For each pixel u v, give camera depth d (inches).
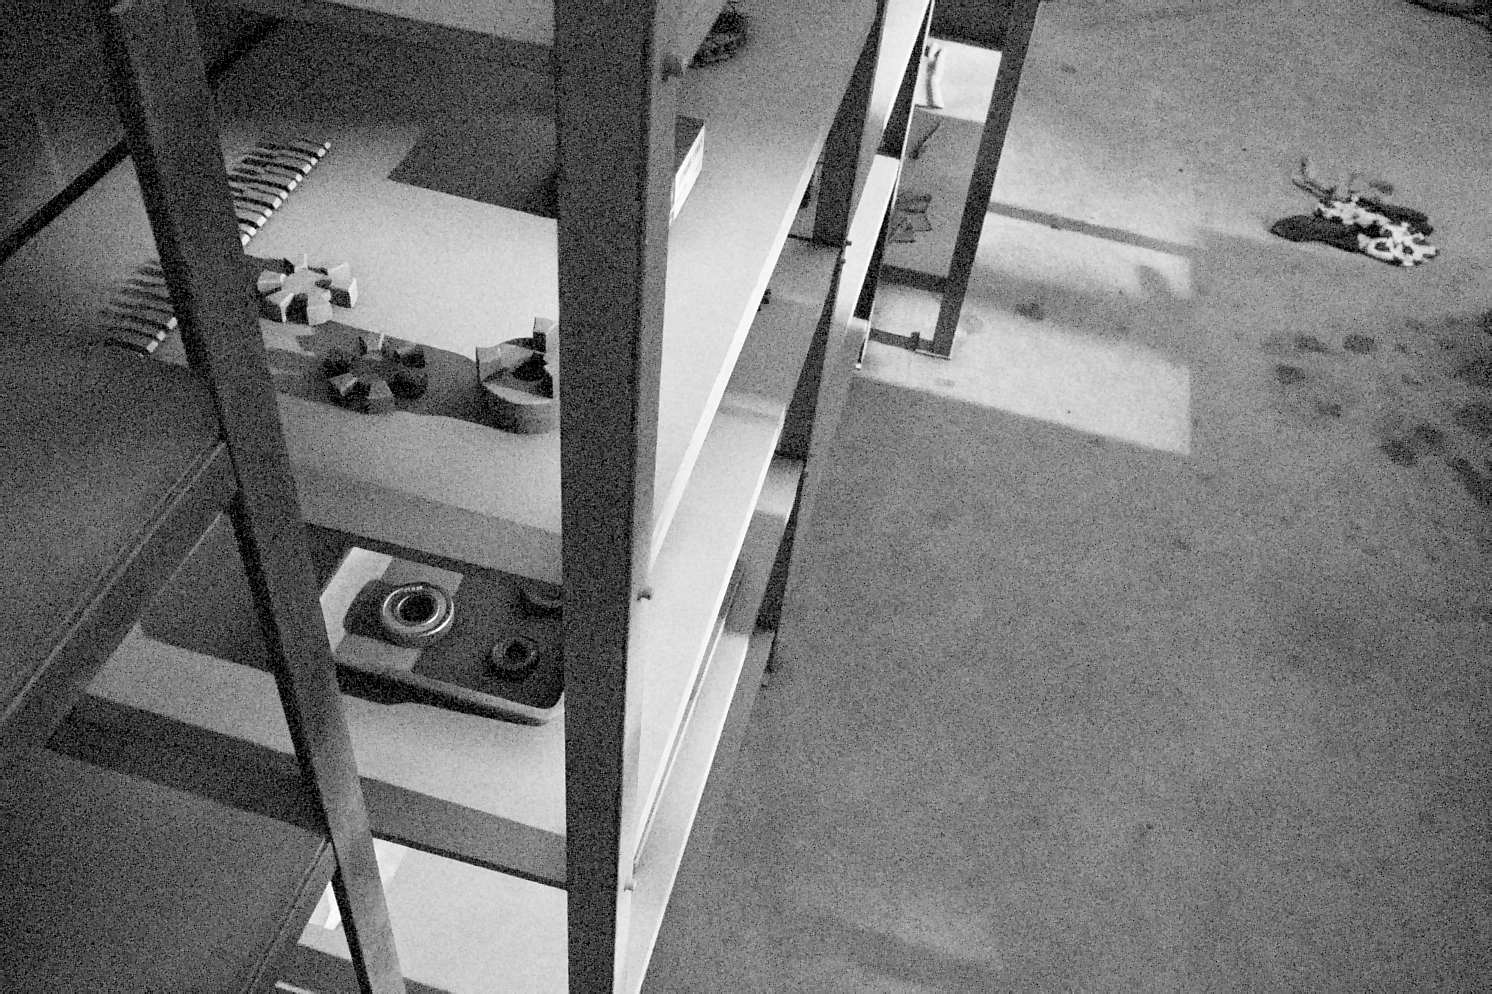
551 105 43.43
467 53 20.39
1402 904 79.01
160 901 30.32
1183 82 153.05
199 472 21.84
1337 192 136.14
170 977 29.12
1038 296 119.99
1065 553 97.18
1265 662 91.51
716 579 47.22
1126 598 94.56
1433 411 113.39
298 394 32.44
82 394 22.72
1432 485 106.48
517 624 44.80
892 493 99.96
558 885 38.57
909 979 72.79
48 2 35.73
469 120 42.28
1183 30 163.08
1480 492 106.42
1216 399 111.76
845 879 76.74
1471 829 83.28
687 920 68.98
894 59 77.02
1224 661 91.22
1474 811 84.28
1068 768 83.70
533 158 41.04
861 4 51.03
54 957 29.19
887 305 116.86
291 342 33.80
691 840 72.31
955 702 86.56
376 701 42.21
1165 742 85.85
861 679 87.17
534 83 44.34
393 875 53.21
